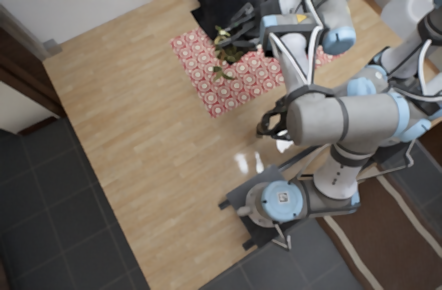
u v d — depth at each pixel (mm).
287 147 798
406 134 503
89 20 891
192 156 787
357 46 911
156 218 733
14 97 1388
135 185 760
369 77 510
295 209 518
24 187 1585
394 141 755
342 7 469
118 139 802
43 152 1652
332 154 461
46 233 1507
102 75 869
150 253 705
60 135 1687
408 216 1542
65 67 877
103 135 805
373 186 1597
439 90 467
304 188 545
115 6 901
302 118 363
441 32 476
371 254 1481
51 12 799
